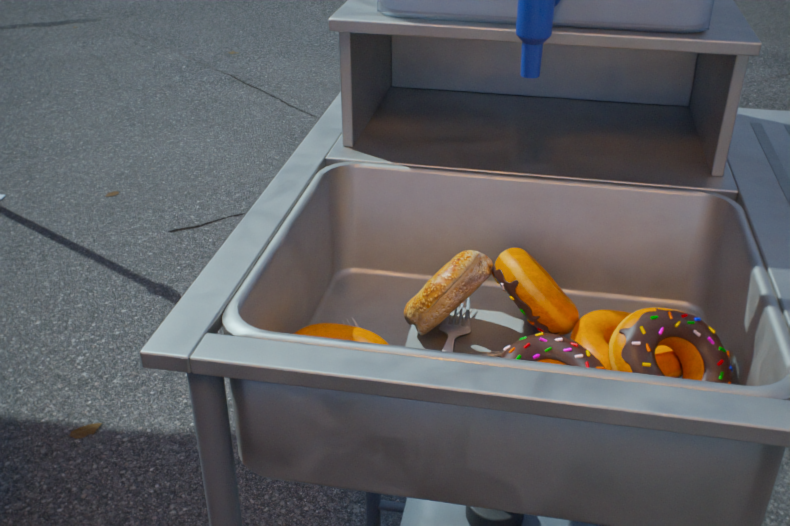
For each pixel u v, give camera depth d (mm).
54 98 3492
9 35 4285
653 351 662
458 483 608
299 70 3874
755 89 3723
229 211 2625
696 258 813
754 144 887
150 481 1628
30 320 2094
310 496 1598
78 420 1777
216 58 4014
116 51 4083
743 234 714
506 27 747
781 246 694
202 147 3066
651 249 818
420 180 823
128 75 3769
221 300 612
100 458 1680
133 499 1587
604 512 597
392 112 956
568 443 572
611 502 592
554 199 809
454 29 751
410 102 986
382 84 980
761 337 619
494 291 858
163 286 2239
